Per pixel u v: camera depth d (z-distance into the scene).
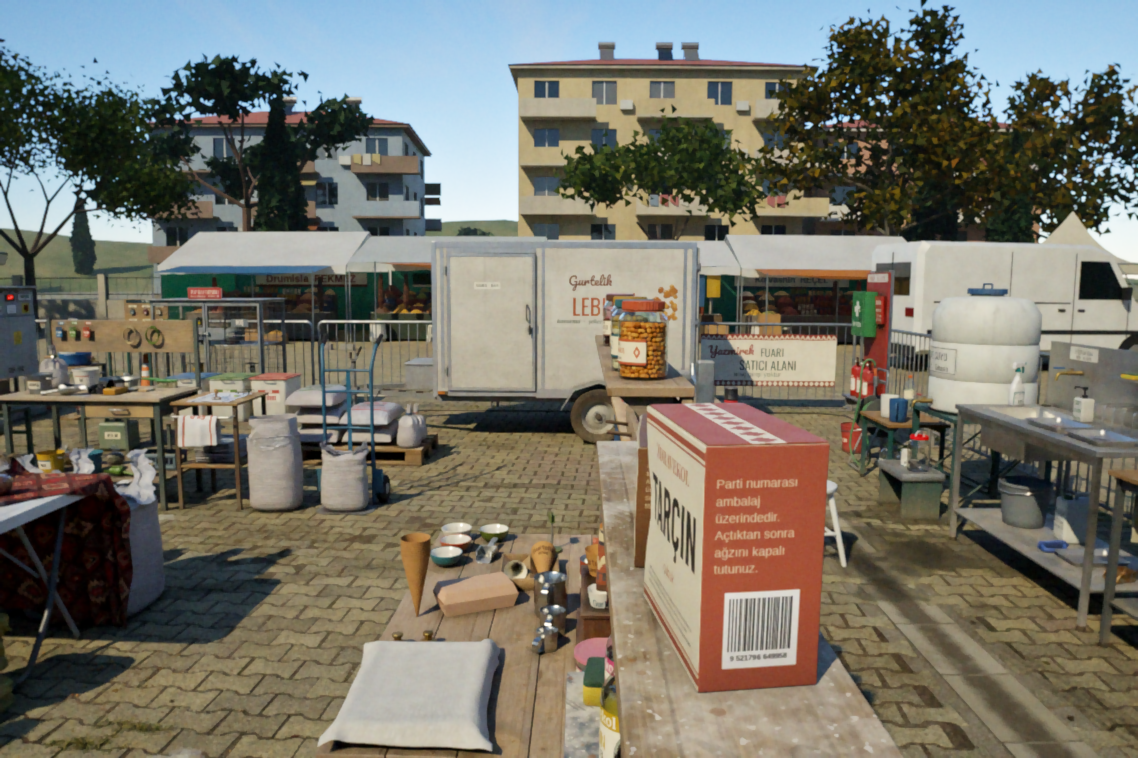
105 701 2.946
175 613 3.761
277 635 3.553
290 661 3.304
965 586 4.151
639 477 0.531
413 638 1.895
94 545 3.522
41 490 3.160
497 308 7.808
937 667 3.268
